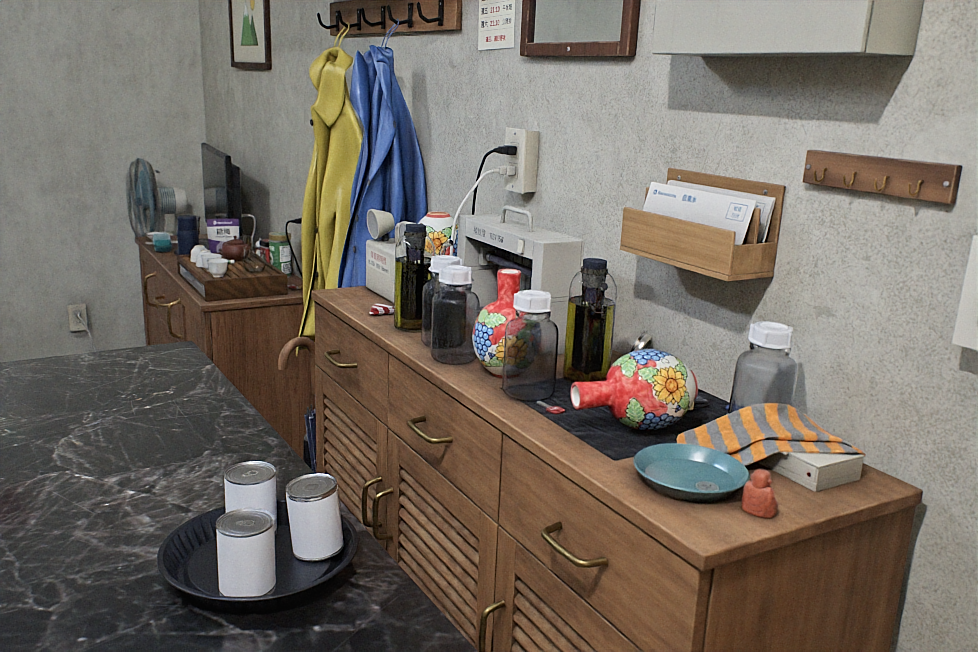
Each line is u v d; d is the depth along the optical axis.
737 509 0.994
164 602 1.274
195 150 4.189
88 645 1.177
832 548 1.014
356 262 2.194
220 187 3.346
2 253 3.902
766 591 0.972
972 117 0.993
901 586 1.134
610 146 1.551
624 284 1.556
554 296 1.485
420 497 1.533
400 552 1.623
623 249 1.404
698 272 1.262
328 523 1.360
